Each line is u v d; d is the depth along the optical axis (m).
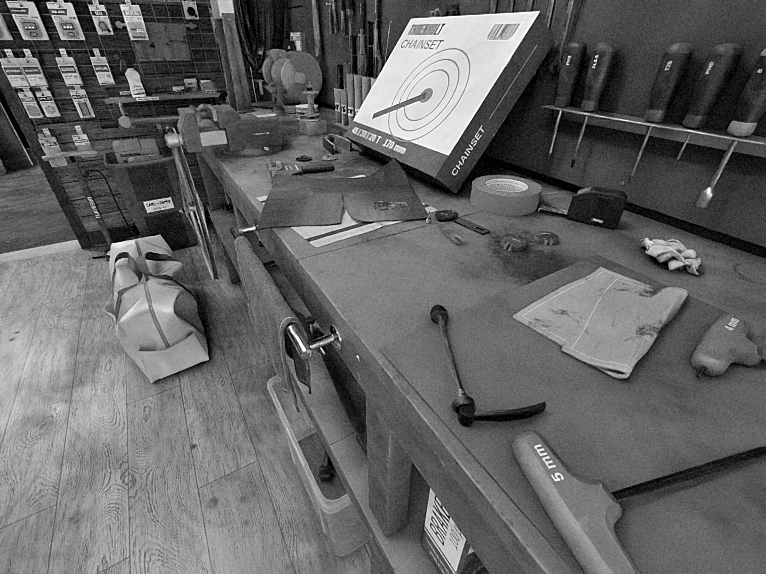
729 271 0.512
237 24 2.318
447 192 0.767
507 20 0.692
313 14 1.451
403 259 0.536
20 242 2.550
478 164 0.937
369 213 0.664
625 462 0.279
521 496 0.258
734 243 0.571
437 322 0.411
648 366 0.361
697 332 0.402
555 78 0.721
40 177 3.715
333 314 0.455
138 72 2.191
